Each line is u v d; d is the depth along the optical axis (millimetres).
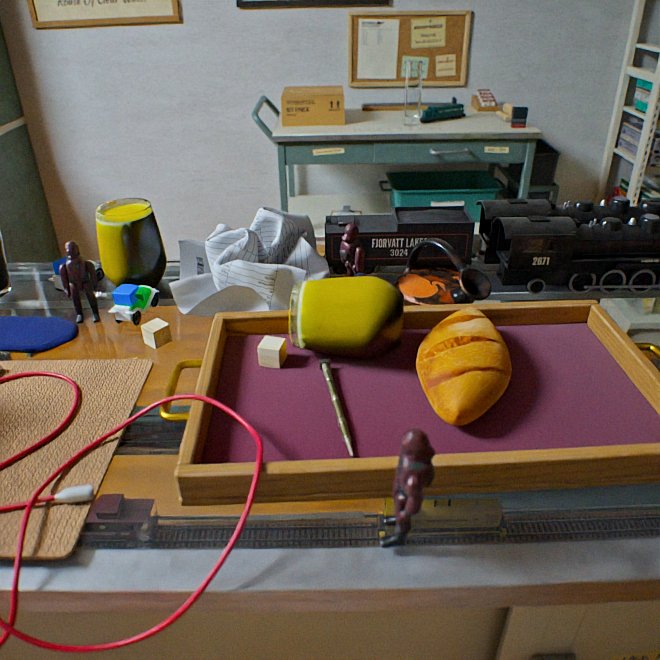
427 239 676
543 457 424
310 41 2157
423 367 512
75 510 425
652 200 732
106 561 400
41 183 2410
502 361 513
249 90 2248
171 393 512
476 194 2066
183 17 2108
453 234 721
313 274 719
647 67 2206
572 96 2266
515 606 400
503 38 2154
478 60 2196
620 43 2161
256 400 525
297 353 589
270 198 2482
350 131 1878
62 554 391
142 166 2402
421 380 509
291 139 1861
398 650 461
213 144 2358
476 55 2186
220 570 394
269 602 388
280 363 567
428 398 493
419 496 364
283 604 389
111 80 2220
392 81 2227
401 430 487
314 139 1861
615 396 520
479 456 426
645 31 2138
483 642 457
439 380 490
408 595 385
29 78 2209
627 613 408
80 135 2330
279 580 387
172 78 2221
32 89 2231
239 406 518
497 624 443
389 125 1948
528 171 1935
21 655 465
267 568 395
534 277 701
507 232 662
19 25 2109
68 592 382
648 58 2189
